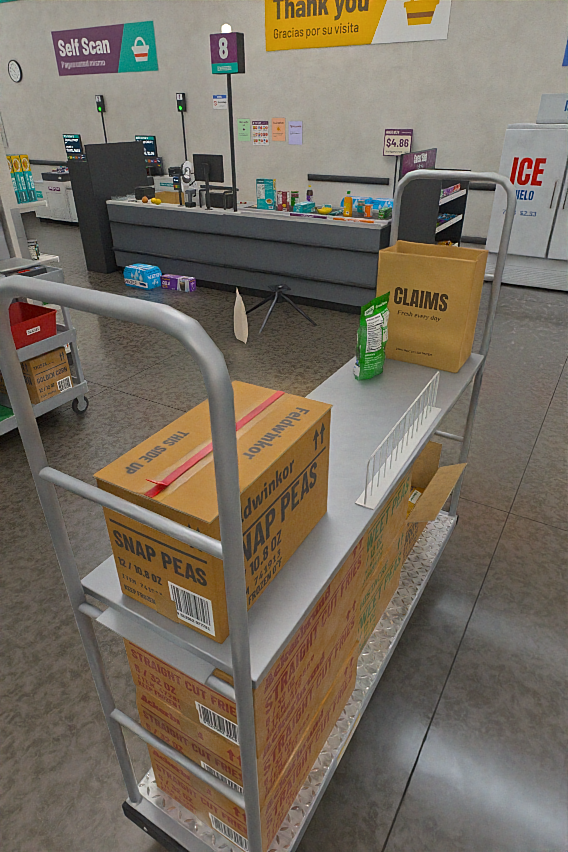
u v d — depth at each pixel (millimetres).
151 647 896
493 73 5940
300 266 5318
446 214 5056
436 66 6186
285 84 7152
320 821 1523
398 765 1651
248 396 1065
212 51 4847
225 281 5876
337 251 5047
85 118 9111
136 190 6255
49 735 1739
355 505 1181
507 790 1588
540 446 3198
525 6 5554
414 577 1979
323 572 1011
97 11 8110
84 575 2338
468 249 1735
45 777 1629
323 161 7343
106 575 1009
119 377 4075
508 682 1887
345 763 1657
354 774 1630
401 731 1741
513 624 2098
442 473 2081
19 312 3423
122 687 1882
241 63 4817
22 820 1531
